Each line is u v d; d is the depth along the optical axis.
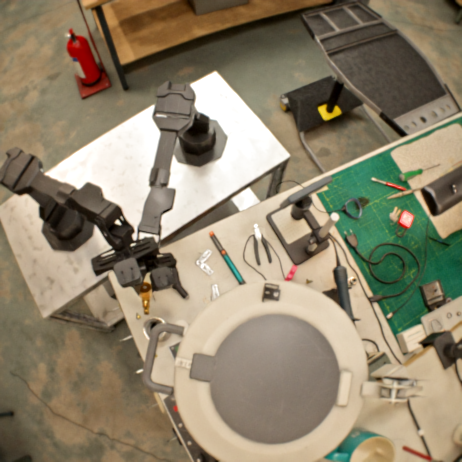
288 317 0.392
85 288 1.146
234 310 0.403
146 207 0.838
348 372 0.371
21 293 1.886
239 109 1.357
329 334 0.392
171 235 1.233
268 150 1.301
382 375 0.583
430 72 1.485
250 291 0.415
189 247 1.090
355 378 0.380
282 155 1.295
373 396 0.375
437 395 0.564
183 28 2.222
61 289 1.144
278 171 1.368
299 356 0.377
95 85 2.302
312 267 1.071
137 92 2.300
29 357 1.775
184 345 0.398
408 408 0.560
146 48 2.165
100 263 0.761
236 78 2.332
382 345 0.996
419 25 2.585
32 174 0.772
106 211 0.696
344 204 1.130
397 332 1.004
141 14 2.281
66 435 1.647
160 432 1.672
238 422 0.356
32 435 1.634
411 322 1.012
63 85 2.340
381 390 0.376
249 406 0.361
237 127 1.332
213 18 2.253
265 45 2.434
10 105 2.303
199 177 1.268
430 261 1.071
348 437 0.514
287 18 2.536
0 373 1.737
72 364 1.772
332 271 0.972
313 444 0.355
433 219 1.111
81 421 1.677
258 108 2.253
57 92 2.321
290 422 0.355
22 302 1.870
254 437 0.352
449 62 2.454
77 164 1.288
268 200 1.137
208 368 0.375
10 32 2.581
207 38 2.456
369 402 0.567
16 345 1.793
